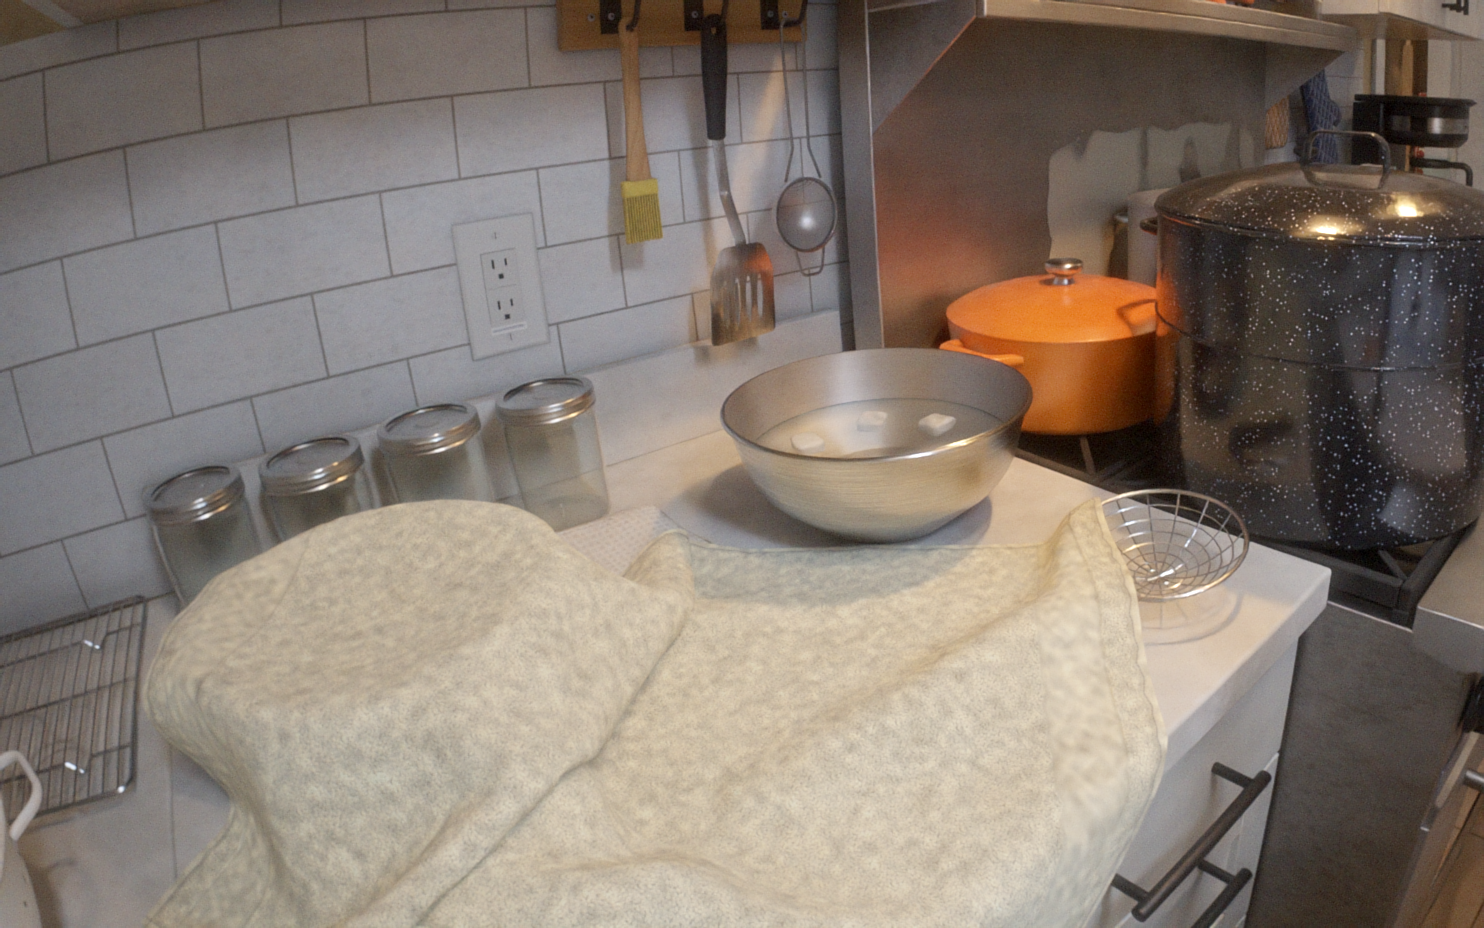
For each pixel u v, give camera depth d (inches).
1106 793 16.13
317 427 23.60
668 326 33.75
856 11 34.49
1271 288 24.04
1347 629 24.36
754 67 34.70
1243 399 25.41
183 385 19.78
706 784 15.89
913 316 38.87
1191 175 54.37
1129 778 16.58
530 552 17.62
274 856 10.69
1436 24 61.45
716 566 24.56
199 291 19.97
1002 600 23.09
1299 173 27.19
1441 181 26.68
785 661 20.26
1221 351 25.73
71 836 8.97
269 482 18.90
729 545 26.20
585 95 29.48
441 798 11.51
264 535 21.73
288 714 11.09
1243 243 24.38
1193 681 19.63
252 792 10.83
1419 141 73.61
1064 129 44.49
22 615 14.47
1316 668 25.38
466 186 26.70
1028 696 18.49
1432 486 24.31
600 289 31.27
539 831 11.83
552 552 17.64
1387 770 24.06
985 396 30.90
